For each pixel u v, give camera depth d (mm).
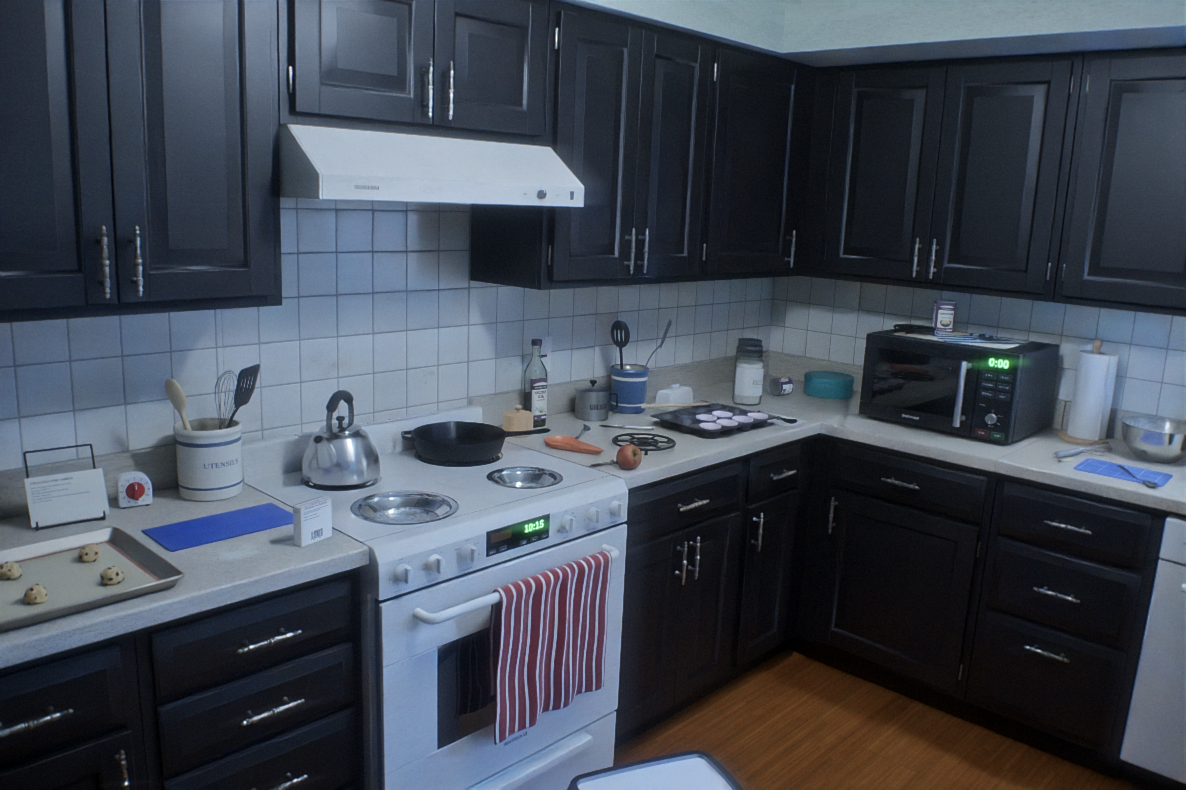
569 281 2627
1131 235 2692
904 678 3163
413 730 2010
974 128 2969
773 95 3153
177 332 2151
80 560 1716
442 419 2682
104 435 2070
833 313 3763
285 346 2359
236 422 2177
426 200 2043
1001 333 3306
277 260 1979
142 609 1560
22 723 1432
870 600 3115
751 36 2951
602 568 2282
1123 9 2374
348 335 2489
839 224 3342
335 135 1975
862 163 3253
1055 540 2671
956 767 2760
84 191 1658
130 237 1731
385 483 2293
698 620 2841
